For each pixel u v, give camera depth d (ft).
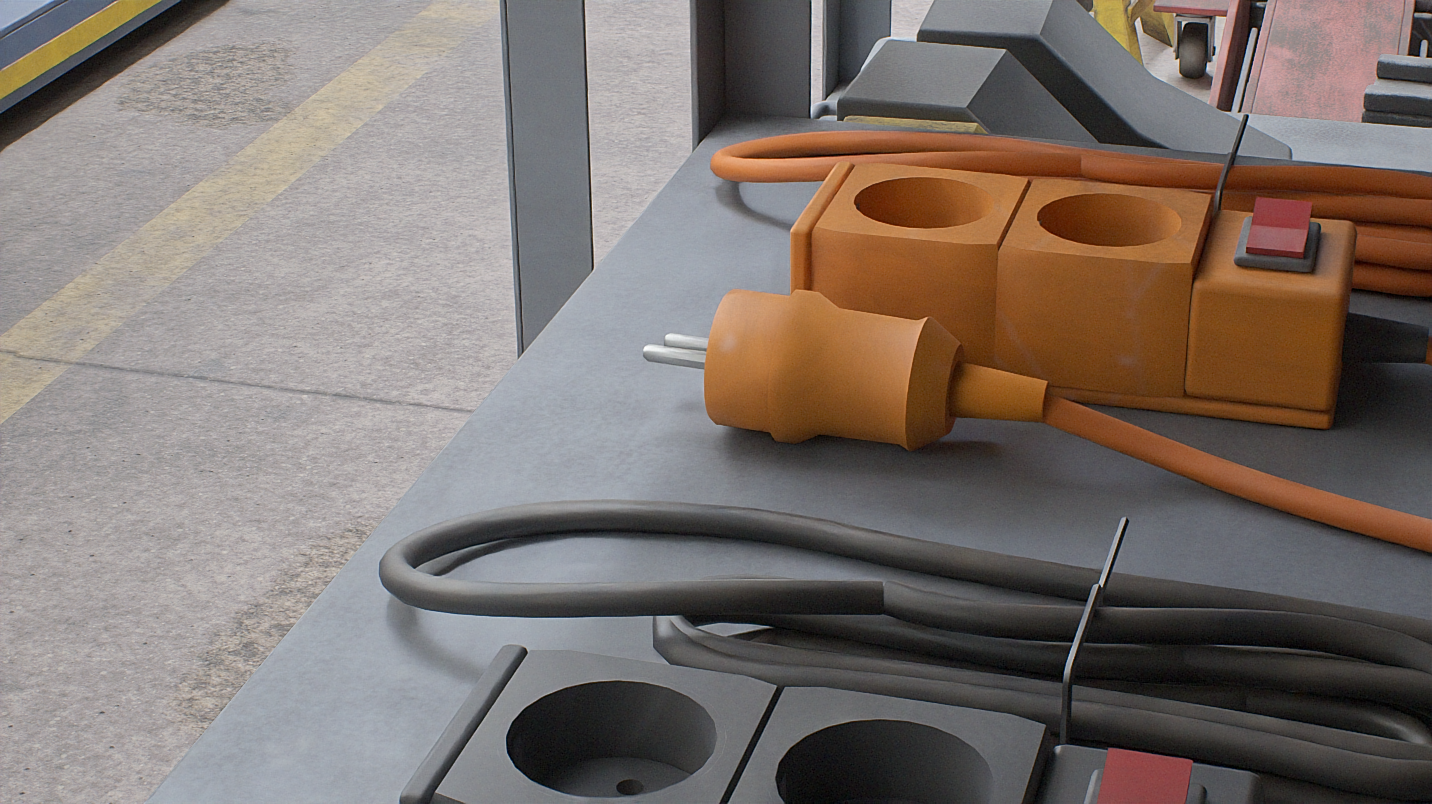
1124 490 2.138
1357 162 4.664
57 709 4.873
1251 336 2.210
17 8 7.737
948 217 2.411
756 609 1.822
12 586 5.299
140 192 7.331
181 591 5.271
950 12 4.483
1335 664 1.779
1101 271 2.224
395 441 5.879
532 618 1.962
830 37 5.016
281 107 7.979
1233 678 1.792
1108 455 2.196
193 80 8.226
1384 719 1.773
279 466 5.773
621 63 8.327
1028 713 1.743
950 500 2.126
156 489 5.680
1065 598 1.976
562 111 3.289
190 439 5.902
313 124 7.834
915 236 2.269
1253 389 2.231
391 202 7.236
